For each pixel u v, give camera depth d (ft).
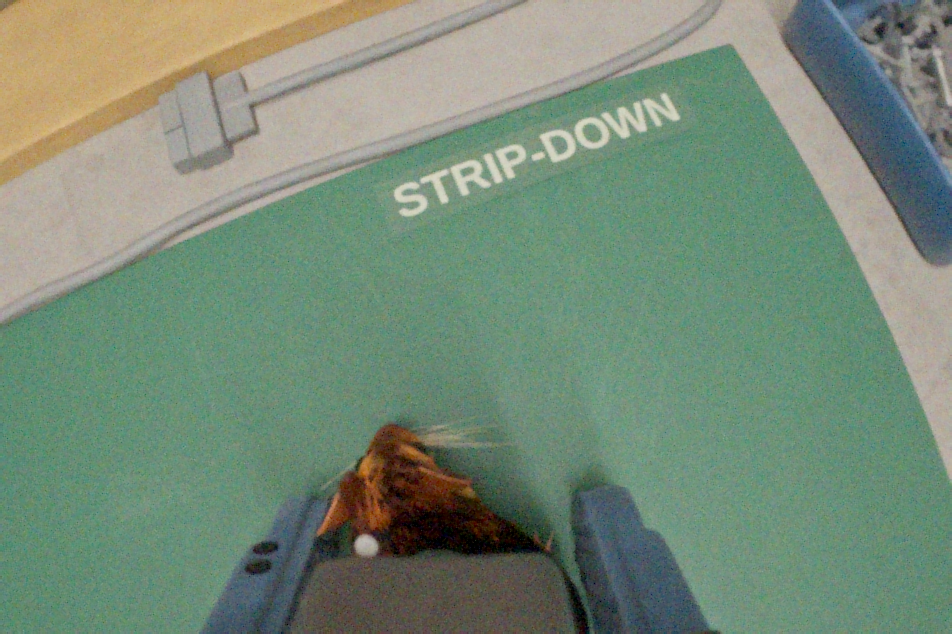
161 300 0.610
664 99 0.631
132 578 0.545
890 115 0.543
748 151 0.614
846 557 0.512
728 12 0.669
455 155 0.628
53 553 0.553
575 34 0.669
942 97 0.573
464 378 0.575
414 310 0.593
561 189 0.614
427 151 0.632
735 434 0.548
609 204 0.608
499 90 0.656
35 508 0.565
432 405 0.571
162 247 0.635
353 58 0.655
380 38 0.682
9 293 0.636
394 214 0.616
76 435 0.582
